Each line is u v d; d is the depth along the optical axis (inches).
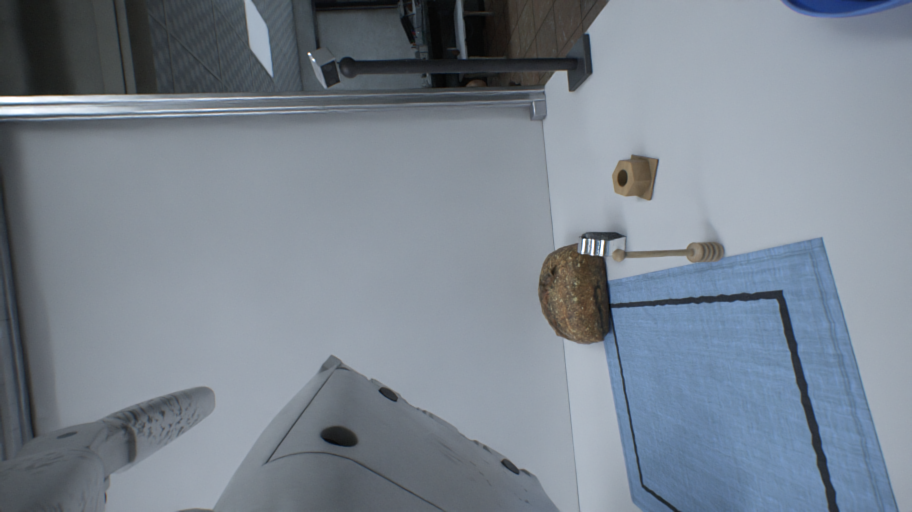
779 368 12.01
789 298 11.45
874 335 9.48
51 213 23.88
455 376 28.28
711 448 15.24
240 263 25.72
